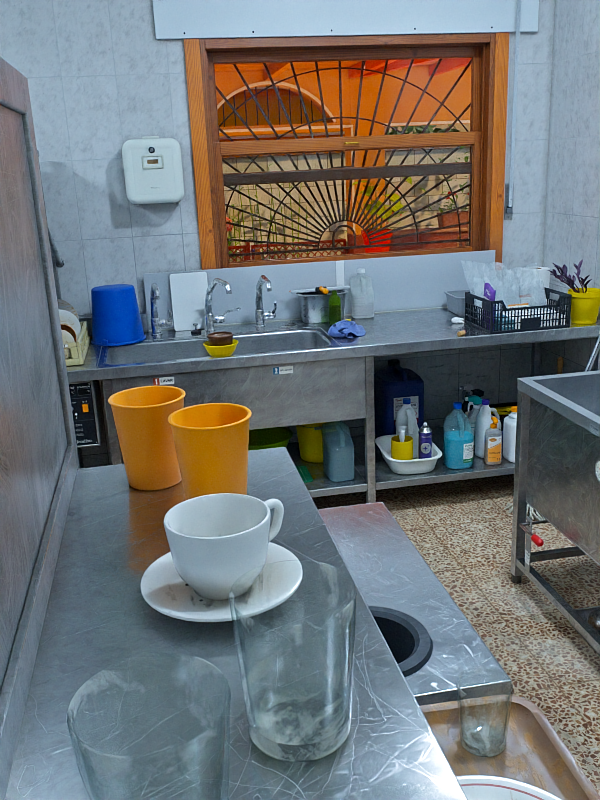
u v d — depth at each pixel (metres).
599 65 3.683
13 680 0.489
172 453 0.839
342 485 3.745
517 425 2.990
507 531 3.605
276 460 0.914
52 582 0.664
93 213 3.892
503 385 4.572
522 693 2.522
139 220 3.941
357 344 3.561
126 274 4.004
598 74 3.698
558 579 3.182
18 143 0.767
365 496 4.050
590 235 3.896
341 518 1.815
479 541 3.524
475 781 0.977
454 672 1.256
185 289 4.014
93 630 0.592
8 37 3.608
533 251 4.372
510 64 4.059
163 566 0.650
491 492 4.028
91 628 0.595
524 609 2.984
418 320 4.021
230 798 0.429
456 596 3.094
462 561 3.358
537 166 4.239
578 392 2.969
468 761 1.044
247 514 0.647
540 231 4.347
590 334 3.725
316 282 4.158
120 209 3.910
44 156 3.778
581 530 2.660
